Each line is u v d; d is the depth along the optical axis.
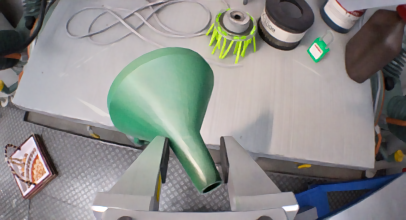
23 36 0.661
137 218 0.078
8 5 0.895
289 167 1.013
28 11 0.666
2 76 0.935
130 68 0.144
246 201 0.097
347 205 0.504
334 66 0.440
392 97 0.658
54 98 0.404
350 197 1.227
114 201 0.096
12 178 1.193
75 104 0.401
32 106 0.398
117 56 0.430
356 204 0.473
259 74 0.426
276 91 0.418
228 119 0.401
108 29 0.448
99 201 0.095
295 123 0.403
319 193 1.027
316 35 0.461
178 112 0.149
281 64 0.434
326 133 0.399
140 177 0.115
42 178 1.137
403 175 0.492
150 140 0.165
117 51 0.433
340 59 0.447
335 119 0.407
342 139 0.397
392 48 0.289
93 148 1.278
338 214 0.467
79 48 0.435
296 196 1.036
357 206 0.472
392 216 0.458
